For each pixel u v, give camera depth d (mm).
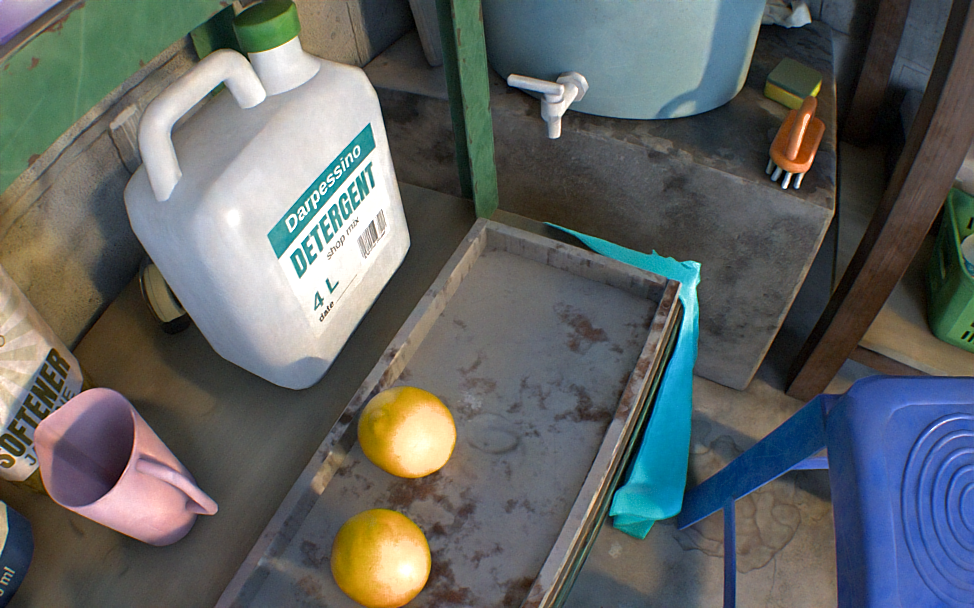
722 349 848
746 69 681
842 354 755
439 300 487
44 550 386
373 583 308
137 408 472
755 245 672
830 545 726
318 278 414
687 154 640
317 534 392
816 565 712
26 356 378
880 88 847
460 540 383
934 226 798
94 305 549
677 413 594
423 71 792
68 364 429
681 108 665
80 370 455
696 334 607
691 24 561
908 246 567
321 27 719
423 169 873
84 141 471
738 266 712
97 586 369
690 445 863
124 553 388
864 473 366
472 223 568
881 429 384
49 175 446
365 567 309
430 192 600
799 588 697
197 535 398
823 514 759
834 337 742
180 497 380
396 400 375
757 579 719
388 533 321
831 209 577
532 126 712
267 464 433
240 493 419
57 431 350
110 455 394
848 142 974
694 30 568
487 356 471
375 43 838
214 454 440
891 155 882
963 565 299
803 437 474
